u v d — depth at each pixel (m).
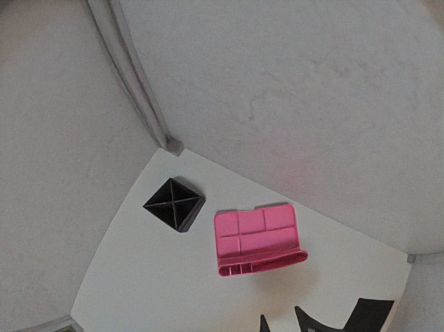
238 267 0.341
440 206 0.087
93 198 0.308
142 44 0.198
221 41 0.150
